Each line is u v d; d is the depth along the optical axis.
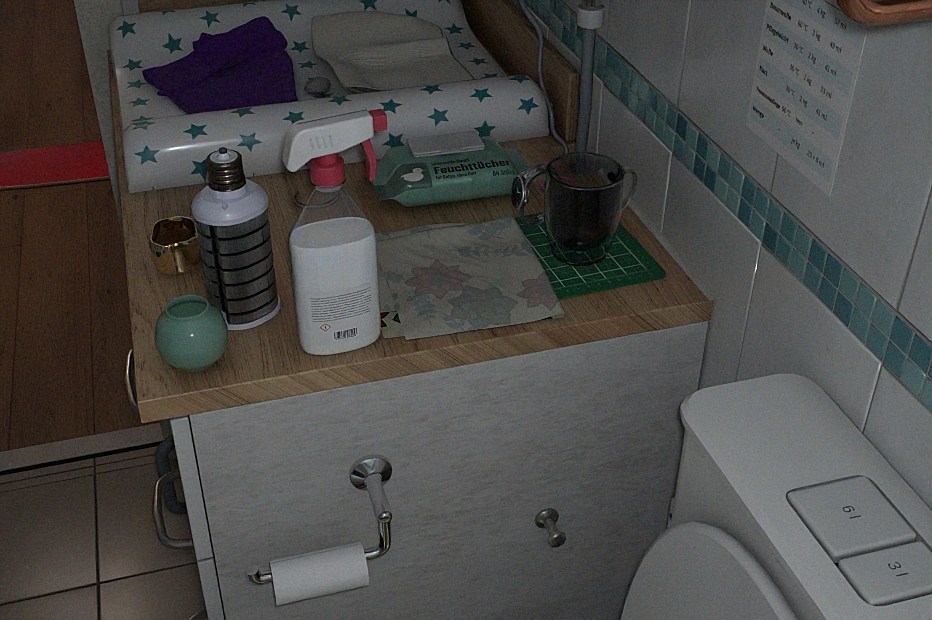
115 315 2.720
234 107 1.518
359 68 1.622
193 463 1.115
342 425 1.142
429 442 1.190
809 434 0.949
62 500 2.197
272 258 1.144
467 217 1.340
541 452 1.248
